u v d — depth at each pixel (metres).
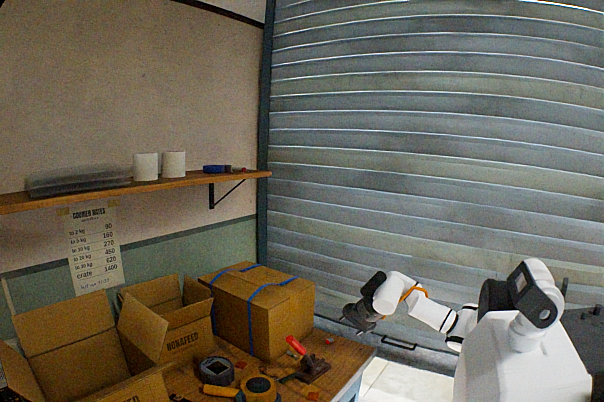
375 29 1.110
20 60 0.568
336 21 1.202
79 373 0.658
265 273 1.244
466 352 0.418
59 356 0.607
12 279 0.631
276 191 1.489
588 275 0.761
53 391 0.566
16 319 0.516
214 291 1.107
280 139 1.438
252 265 1.320
